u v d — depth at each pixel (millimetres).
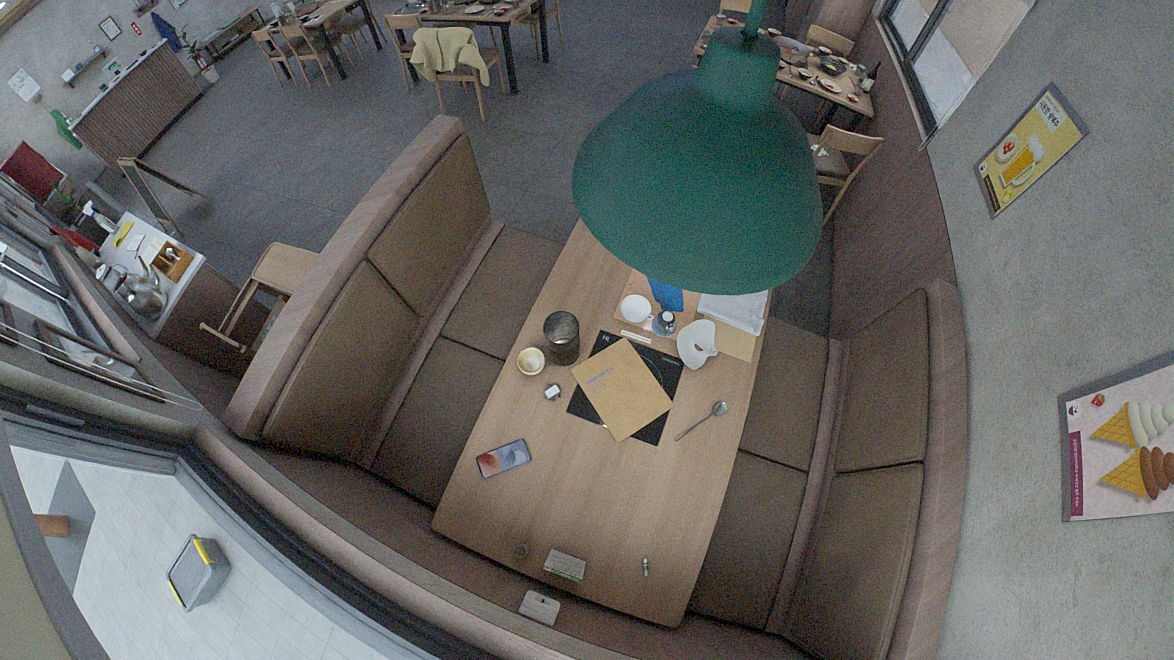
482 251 1734
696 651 801
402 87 3071
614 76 3060
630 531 1016
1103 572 302
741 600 1163
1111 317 431
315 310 949
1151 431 291
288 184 2580
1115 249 428
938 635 591
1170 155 257
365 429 1367
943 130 1226
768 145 278
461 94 2962
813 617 945
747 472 1351
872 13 2190
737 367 1210
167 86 2983
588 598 941
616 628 824
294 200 2498
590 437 1122
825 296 2163
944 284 986
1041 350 631
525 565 975
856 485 1054
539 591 918
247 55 3994
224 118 3188
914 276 1330
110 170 3120
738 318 1259
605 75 3065
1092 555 340
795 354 1535
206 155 2898
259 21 4389
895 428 967
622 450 1108
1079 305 528
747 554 1230
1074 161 546
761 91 258
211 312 1356
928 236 1274
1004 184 836
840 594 889
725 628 1110
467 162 1346
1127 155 373
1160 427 274
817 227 347
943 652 579
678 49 3334
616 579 962
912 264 1362
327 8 2727
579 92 2940
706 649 835
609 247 360
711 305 1276
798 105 3003
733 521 1278
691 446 1111
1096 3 349
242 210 2494
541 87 2977
